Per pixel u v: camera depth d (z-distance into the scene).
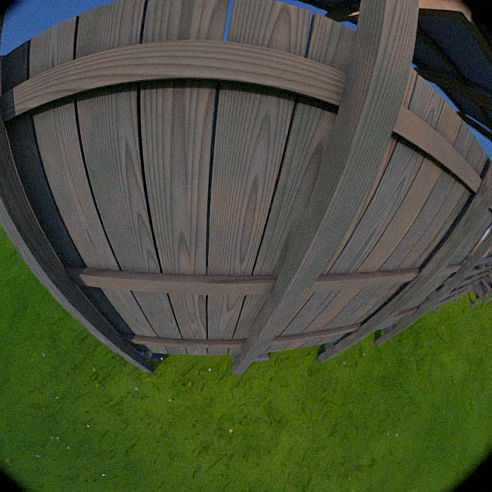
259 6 0.183
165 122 0.352
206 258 0.688
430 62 0.420
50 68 0.178
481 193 0.432
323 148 0.421
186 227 0.557
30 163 0.322
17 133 0.247
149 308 0.874
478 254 0.849
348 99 0.277
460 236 0.590
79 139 0.333
